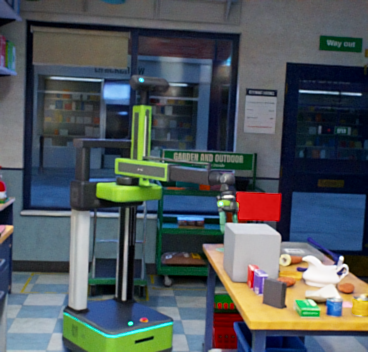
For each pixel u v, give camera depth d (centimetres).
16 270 550.0
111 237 555.9
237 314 348.0
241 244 253.8
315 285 255.4
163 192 508.5
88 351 343.9
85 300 361.6
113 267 515.1
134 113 367.1
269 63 555.4
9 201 452.7
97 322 343.6
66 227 550.9
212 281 329.3
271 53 554.7
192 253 540.3
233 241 256.2
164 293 501.7
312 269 256.5
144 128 363.6
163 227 527.7
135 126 366.6
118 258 385.2
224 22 545.7
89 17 535.2
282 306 220.1
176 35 554.5
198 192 511.8
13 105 535.8
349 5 557.9
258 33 551.8
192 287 524.2
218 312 346.7
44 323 414.8
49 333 396.1
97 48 542.9
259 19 550.7
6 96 534.5
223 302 377.5
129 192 341.3
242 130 558.8
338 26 558.7
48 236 550.0
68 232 551.5
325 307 225.6
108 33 538.8
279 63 556.4
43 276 537.4
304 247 332.6
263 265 255.7
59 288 501.9
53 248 551.5
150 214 563.8
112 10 534.7
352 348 394.7
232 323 348.1
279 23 552.9
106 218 553.8
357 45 561.8
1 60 461.5
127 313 362.2
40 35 536.8
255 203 340.7
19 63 532.9
